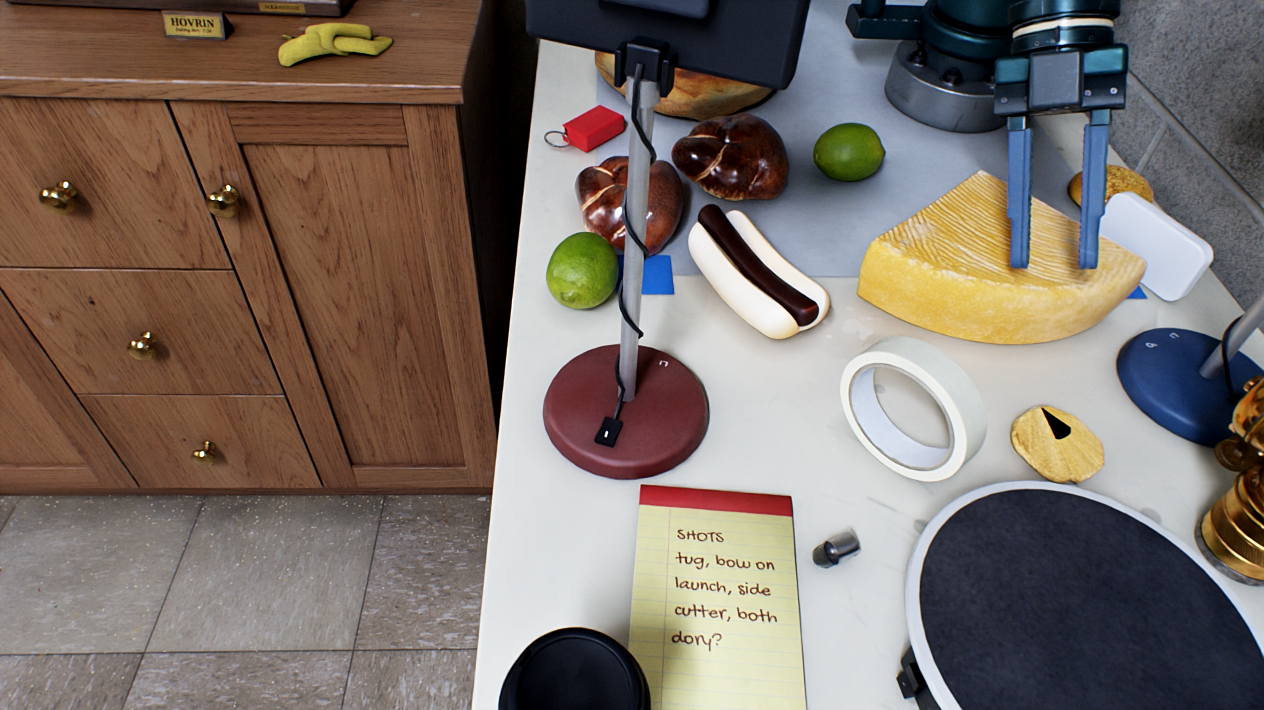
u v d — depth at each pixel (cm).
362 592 126.1
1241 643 44.0
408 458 127.4
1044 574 46.4
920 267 62.3
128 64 80.2
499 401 125.0
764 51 38.0
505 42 124.7
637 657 45.5
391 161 88.5
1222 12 75.0
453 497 139.2
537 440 56.5
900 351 51.2
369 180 90.2
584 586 49.0
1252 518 48.4
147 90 79.1
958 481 55.9
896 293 64.7
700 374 61.7
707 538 51.1
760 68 38.5
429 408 118.8
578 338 63.7
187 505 135.1
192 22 83.9
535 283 67.9
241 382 111.9
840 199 78.4
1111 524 49.0
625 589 49.0
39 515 132.2
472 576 129.1
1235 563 50.7
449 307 103.4
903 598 49.5
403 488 137.4
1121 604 45.3
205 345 106.4
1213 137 76.0
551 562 50.0
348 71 81.4
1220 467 57.8
